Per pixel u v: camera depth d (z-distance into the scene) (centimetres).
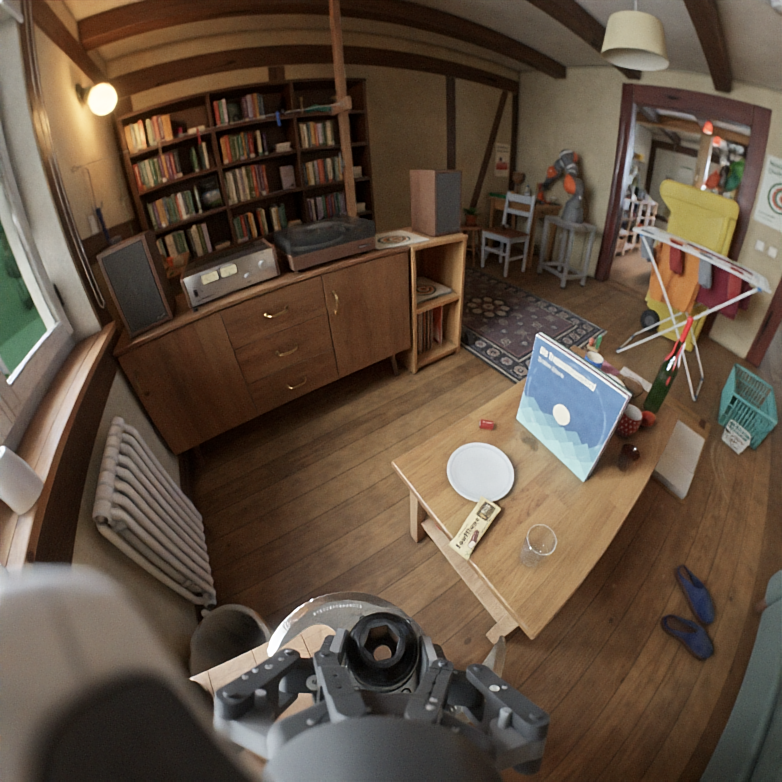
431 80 240.0
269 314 126.4
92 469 60.2
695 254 125.8
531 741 7.2
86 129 81.7
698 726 42.8
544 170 324.4
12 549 24.4
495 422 101.0
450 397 180.3
